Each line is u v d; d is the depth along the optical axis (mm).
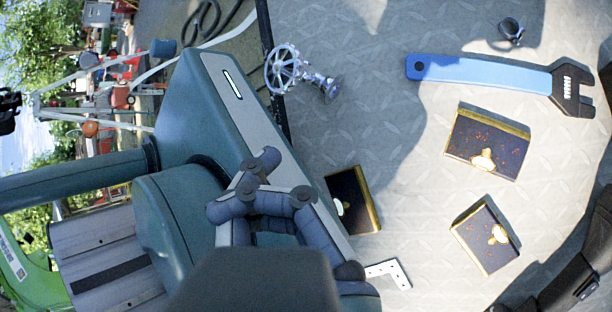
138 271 217
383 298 303
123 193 5129
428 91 229
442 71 205
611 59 72
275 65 244
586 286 76
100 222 212
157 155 300
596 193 110
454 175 227
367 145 284
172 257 139
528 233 174
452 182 229
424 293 263
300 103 330
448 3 191
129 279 202
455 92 212
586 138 118
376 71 260
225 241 96
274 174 201
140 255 231
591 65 97
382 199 284
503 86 170
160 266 170
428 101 232
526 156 173
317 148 327
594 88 101
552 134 149
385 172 276
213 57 240
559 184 147
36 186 146
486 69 177
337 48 282
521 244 180
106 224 217
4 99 867
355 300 66
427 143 241
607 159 97
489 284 206
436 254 249
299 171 228
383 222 288
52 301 556
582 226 123
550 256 152
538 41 138
